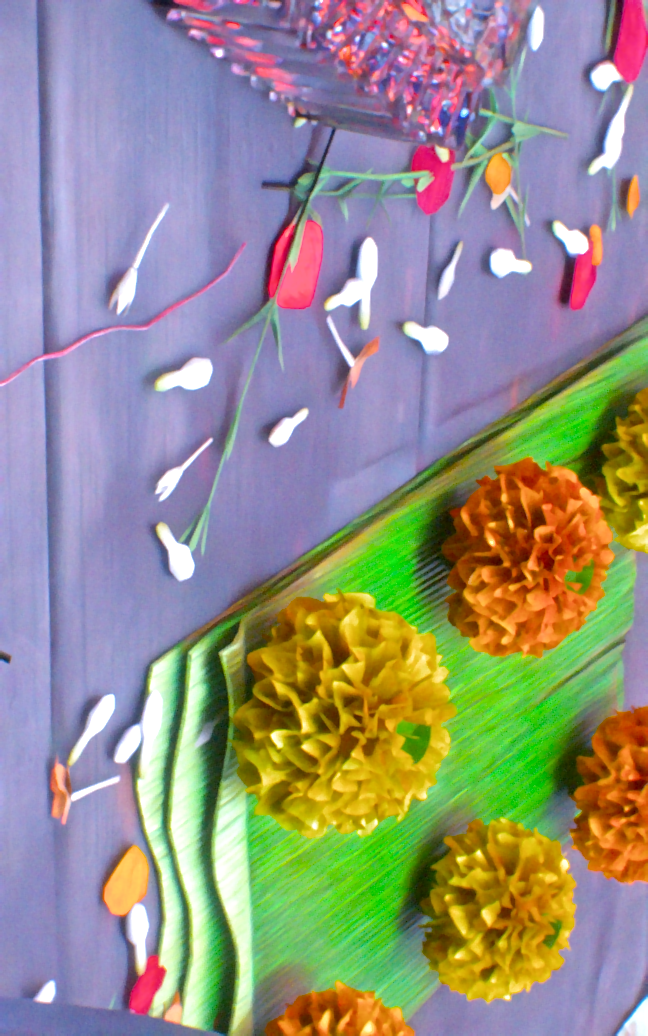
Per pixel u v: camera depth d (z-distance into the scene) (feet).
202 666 1.514
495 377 1.809
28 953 1.448
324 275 1.539
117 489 1.395
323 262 1.537
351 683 1.506
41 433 1.317
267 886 1.677
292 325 1.524
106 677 1.444
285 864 1.692
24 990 1.460
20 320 1.272
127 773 1.496
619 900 2.409
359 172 1.543
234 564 1.539
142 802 1.508
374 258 1.567
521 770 2.044
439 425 1.750
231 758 1.550
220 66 1.369
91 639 1.417
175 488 1.451
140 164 1.329
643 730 2.075
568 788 2.138
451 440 1.774
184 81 1.345
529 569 1.705
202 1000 1.641
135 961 1.570
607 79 1.809
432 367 1.718
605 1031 2.485
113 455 1.385
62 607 1.388
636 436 1.932
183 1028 0.208
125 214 1.330
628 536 1.961
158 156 1.342
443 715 1.520
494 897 1.852
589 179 1.865
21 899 1.424
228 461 1.497
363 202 1.558
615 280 1.965
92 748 1.452
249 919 1.655
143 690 1.486
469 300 1.734
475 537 1.706
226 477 1.500
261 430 1.522
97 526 1.387
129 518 1.414
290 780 1.496
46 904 1.450
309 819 1.513
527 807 2.063
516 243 1.780
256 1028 1.720
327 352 1.570
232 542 1.529
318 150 1.494
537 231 1.807
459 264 1.707
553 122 1.780
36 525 1.337
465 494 1.788
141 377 1.388
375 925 1.853
